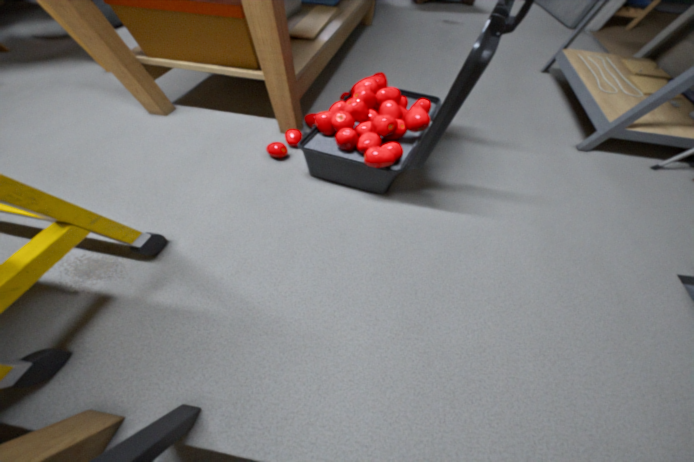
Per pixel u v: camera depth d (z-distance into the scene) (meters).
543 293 0.541
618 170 0.808
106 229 0.410
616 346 0.484
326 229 0.610
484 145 0.849
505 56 1.332
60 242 0.353
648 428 0.410
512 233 0.633
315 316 0.487
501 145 0.855
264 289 0.514
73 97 0.889
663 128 0.766
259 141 0.798
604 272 0.580
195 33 0.621
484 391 0.429
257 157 0.752
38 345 0.434
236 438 0.376
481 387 0.432
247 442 0.374
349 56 1.225
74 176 0.669
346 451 0.374
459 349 0.466
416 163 0.504
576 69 1.001
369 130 0.586
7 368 0.338
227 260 0.548
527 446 0.389
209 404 0.399
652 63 1.062
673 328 0.511
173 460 0.359
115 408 0.389
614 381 0.448
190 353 0.439
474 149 0.833
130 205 0.622
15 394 0.393
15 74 0.960
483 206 0.683
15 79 0.939
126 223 0.590
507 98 1.056
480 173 0.763
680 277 0.581
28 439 0.300
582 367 0.459
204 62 0.696
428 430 0.394
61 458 0.296
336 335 0.469
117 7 0.587
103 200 0.627
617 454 0.389
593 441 0.397
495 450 0.384
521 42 1.475
